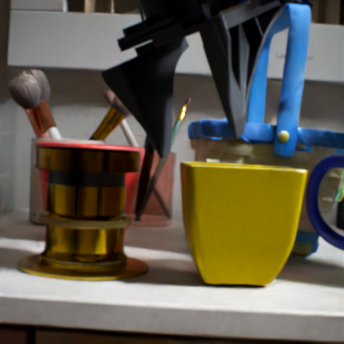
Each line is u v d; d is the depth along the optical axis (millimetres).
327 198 665
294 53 603
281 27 704
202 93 951
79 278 511
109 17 905
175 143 957
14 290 470
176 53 582
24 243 662
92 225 525
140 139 958
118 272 535
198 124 650
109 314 457
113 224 534
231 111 487
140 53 571
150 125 530
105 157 520
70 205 529
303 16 602
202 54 903
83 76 955
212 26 468
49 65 911
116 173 540
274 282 541
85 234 530
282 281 546
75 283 503
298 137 614
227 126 619
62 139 778
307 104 947
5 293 461
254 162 622
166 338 466
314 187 561
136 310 457
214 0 502
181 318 456
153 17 507
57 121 960
